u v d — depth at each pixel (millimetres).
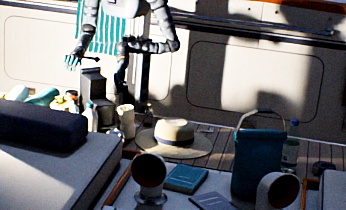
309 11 4106
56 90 3456
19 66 4603
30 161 2573
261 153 2634
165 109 4495
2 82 4674
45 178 2456
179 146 3058
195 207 2599
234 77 4324
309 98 4269
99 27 4307
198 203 2608
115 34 4308
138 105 3853
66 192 2372
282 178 2518
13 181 2415
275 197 2535
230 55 4284
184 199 2651
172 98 4460
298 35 4164
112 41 4326
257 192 2522
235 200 2677
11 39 4552
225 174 2896
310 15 4112
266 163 2630
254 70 4283
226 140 3224
